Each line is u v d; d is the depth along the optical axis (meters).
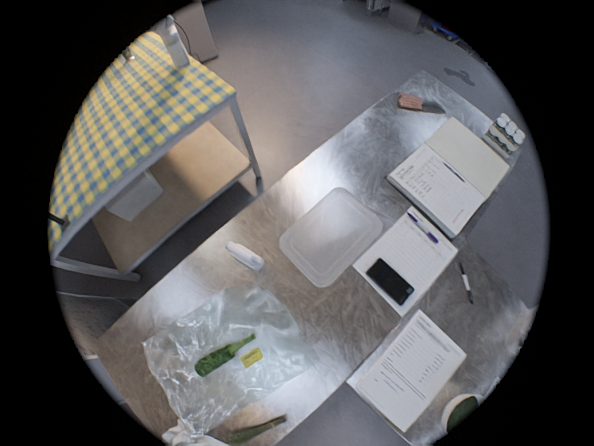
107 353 0.604
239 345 0.595
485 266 0.665
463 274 0.652
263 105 2.032
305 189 0.759
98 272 1.171
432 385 0.567
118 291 1.540
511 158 0.790
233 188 1.773
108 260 1.614
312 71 2.166
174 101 1.014
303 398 0.571
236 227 0.723
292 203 0.744
